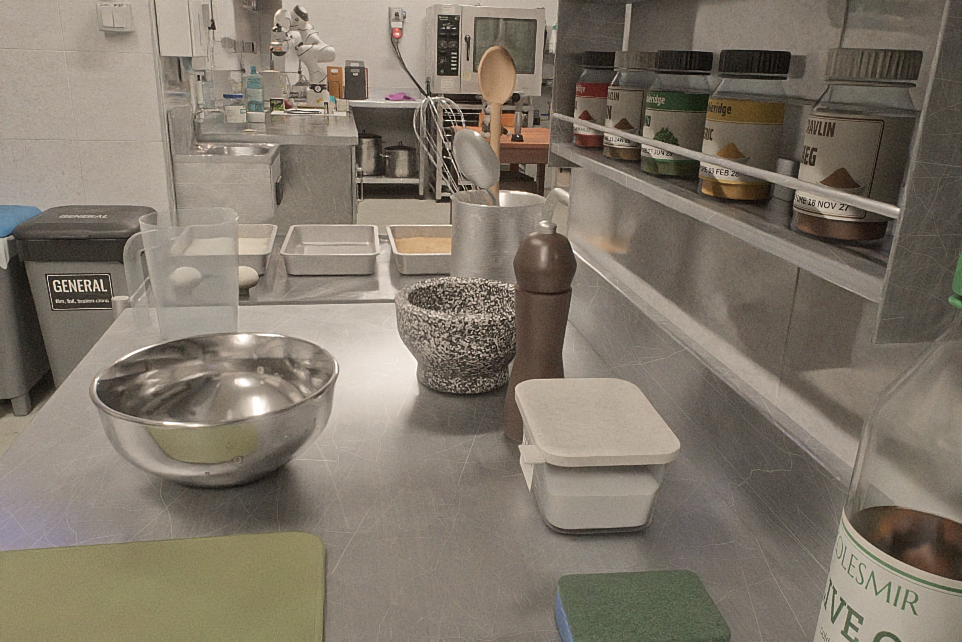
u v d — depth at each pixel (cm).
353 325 103.9
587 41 89.5
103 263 249.1
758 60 52.1
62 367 260.1
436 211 644.7
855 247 43.0
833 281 39.8
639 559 56.9
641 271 87.4
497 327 79.2
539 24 640.4
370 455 70.3
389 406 80.3
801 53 56.0
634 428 60.2
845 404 52.1
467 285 91.4
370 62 702.0
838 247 42.8
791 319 58.4
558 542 58.6
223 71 422.4
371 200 683.2
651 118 65.9
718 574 55.5
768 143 53.7
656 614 46.5
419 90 715.4
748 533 60.6
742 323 65.3
